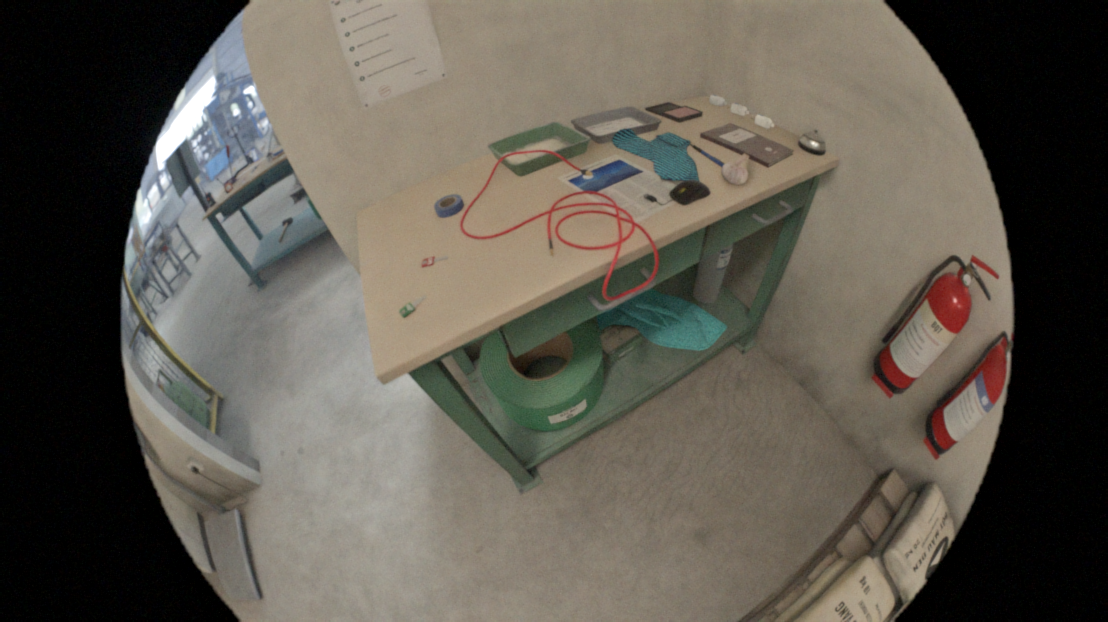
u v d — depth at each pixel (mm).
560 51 756
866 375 935
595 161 761
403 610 897
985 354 384
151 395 628
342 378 1580
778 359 1364
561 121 908
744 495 1061
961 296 436
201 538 848
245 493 1167
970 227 410
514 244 597
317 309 1944
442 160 822
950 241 497
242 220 3389
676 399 1339
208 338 1966
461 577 987
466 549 1053
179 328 2174
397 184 800
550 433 1128
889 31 334
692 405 1313
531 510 1132
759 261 1240
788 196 766
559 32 716
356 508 1157
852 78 557
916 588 360
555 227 605
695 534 1008
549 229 602
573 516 1105
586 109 915
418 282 568
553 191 694
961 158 351
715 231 697
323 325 1843
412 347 480
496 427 1164
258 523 1071
